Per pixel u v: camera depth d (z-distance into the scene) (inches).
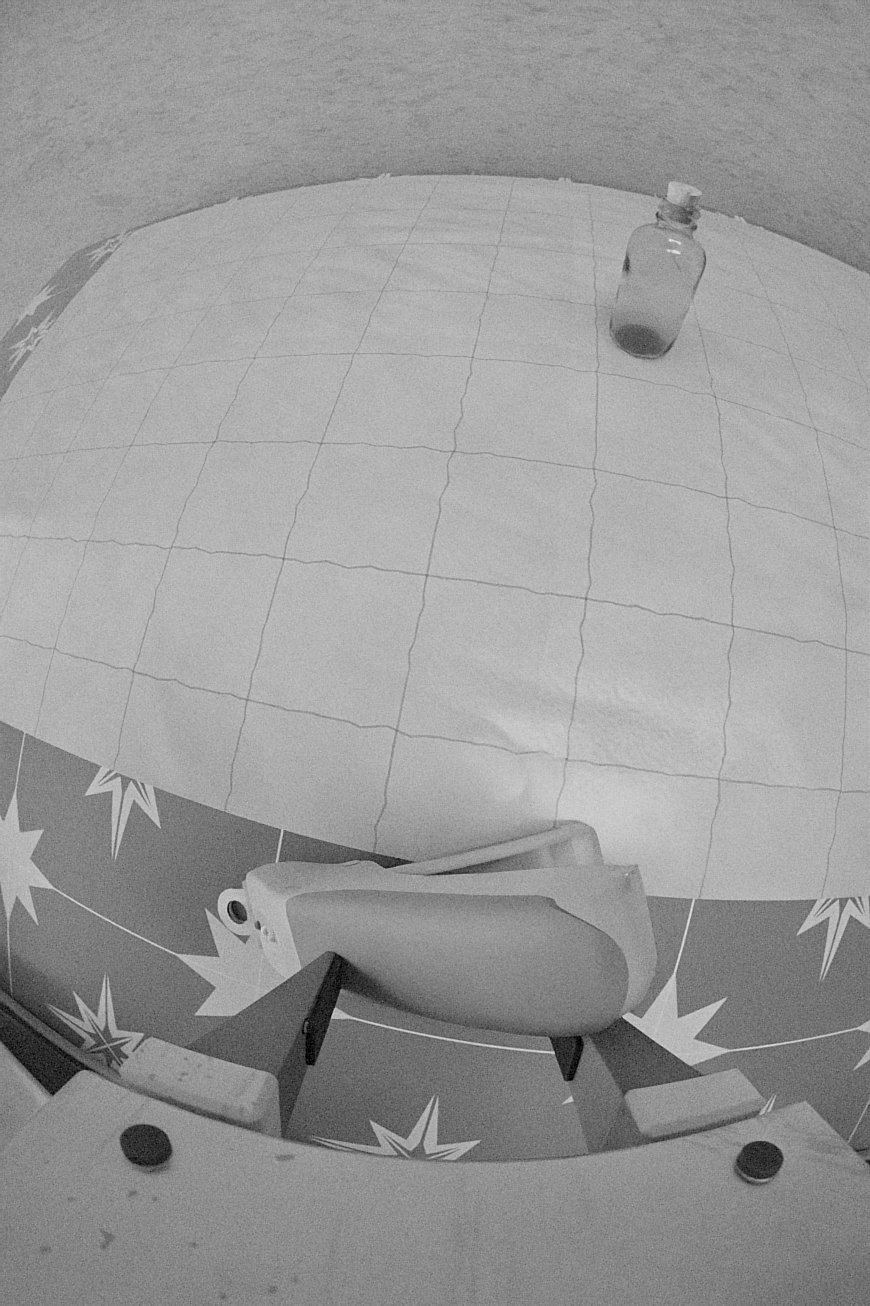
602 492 7.72
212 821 7.08
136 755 7.45
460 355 8.75
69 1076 5.00
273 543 8.09
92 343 10.86
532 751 6.85
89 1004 6.35
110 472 9.15
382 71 8.77
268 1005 2.90
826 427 7.64
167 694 7.66
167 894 6.84
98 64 6.28
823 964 5.33
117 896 6.89
